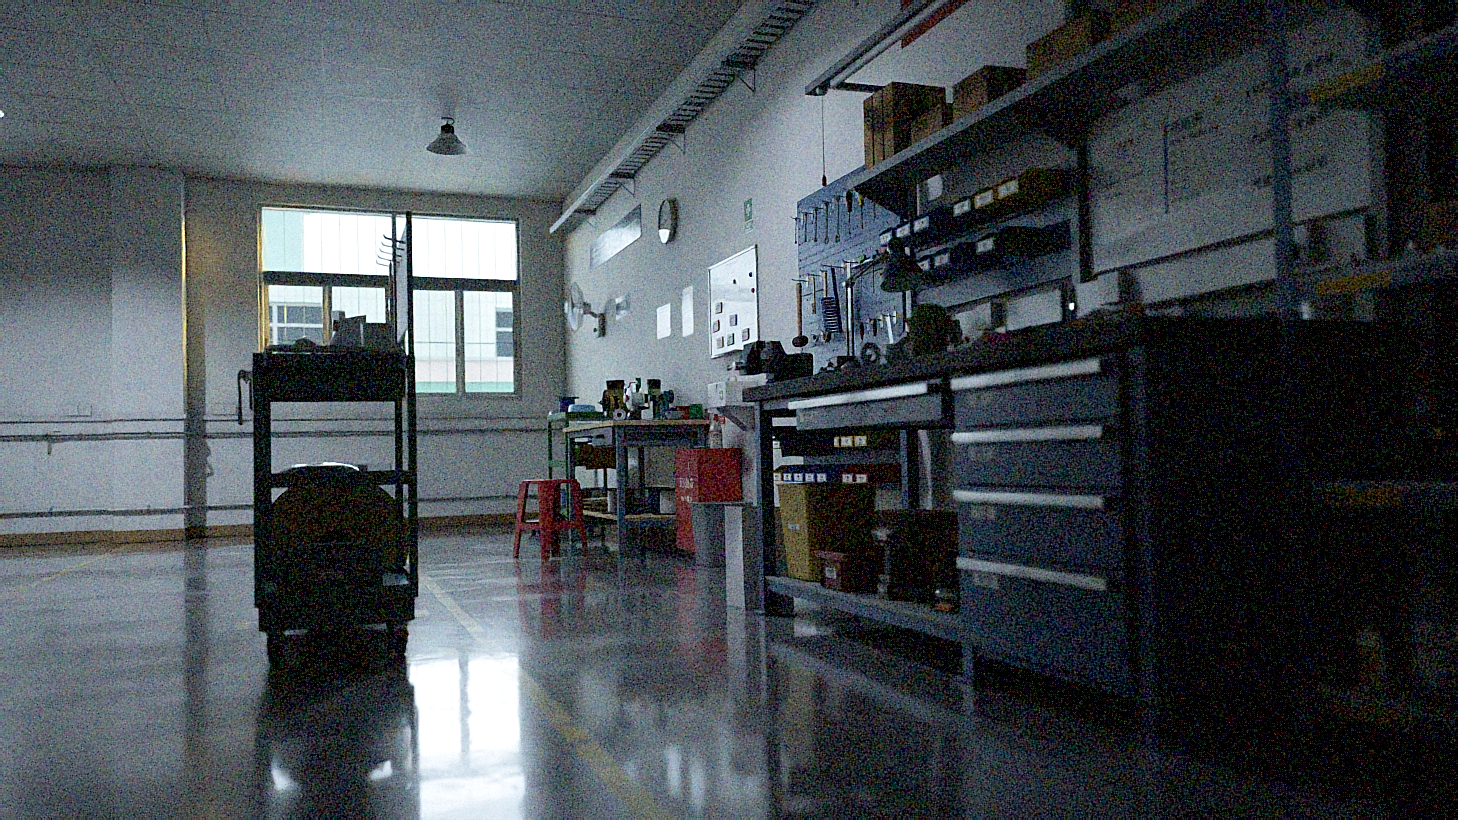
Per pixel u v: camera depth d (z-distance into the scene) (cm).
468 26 625.1
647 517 649.3
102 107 753.6
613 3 597.7
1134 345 215.0
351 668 310.8
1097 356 222.6
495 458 1017.8
